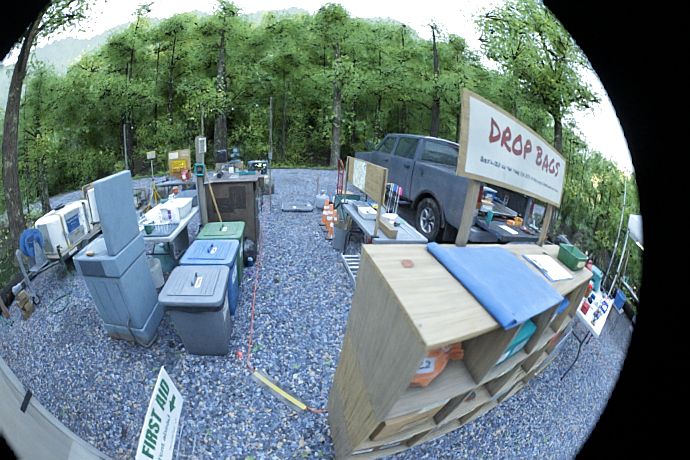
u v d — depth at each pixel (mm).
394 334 493
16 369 744
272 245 3579
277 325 2090
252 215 3079
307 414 1301
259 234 3800
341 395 896
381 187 1861
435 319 416
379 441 685
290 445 1092
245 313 2214
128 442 857
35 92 2518
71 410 841
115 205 1304
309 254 3346
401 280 549
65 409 814
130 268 1527
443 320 411
